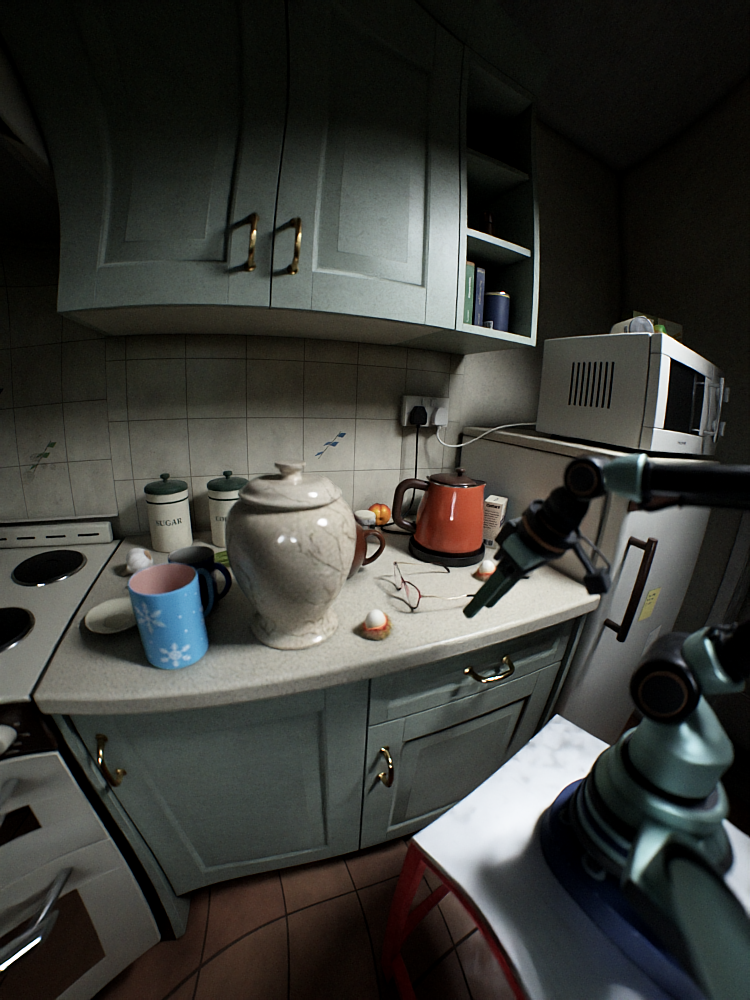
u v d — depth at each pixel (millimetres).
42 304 633
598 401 734
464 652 563
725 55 781
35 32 364
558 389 837
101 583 628
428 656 534
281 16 431
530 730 814
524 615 615
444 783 749
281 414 939
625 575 693
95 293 473
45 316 645
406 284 663
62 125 382
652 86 812
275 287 582
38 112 373
